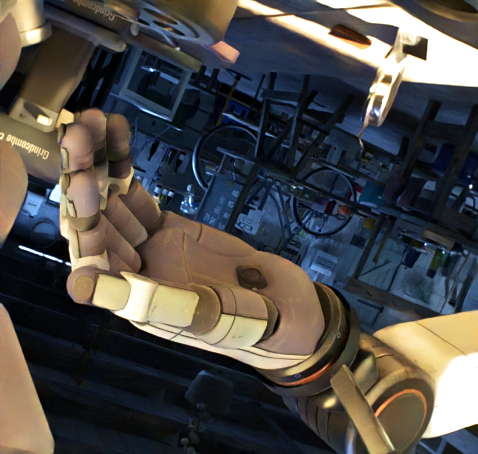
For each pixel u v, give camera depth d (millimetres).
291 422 6763
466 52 545
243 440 5632
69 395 5148
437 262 6775
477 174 4901
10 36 107
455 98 4617
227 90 9362
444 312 11137
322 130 5968
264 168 5921
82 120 348
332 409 439
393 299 5127
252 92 8524
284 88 7210
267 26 741
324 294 436
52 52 874
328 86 6097
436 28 235
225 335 369
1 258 8316
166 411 6153
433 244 4613
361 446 456
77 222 328
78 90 2292
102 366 6115
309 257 10274
